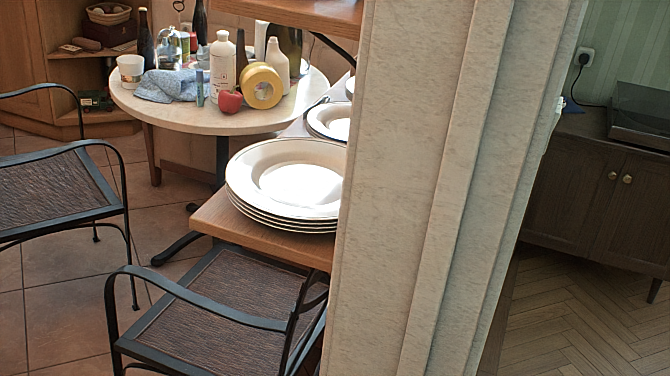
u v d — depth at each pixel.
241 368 1.529
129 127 3.396
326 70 2.848
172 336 1.605
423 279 0.637
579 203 2.470
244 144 2.695
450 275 0.637
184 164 2.867
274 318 1.693
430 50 0.538
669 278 2.481
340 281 0.692
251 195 0.835
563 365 2.267
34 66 3.054
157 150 2.886
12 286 2.334
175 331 1.613
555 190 2.481
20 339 2.120
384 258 0.657
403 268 0.654
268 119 2.054
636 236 2.451
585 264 2.814
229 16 2.914
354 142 0.613
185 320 1.653
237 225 0.842
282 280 1.827
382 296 0.681
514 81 0.525
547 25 0.496
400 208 0.622
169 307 1.683
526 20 0.500
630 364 2.305
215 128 1.975
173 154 2.857
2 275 2.379
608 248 2.522
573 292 2.633
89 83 3.333
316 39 2.817
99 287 2.375
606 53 2.555
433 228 0.605
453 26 0.522
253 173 0.893
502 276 0.626
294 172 0.927
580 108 2.556
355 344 0.728
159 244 2.634
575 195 2.461
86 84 3.313
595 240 2.517
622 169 2.349
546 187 2.488
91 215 2.000
